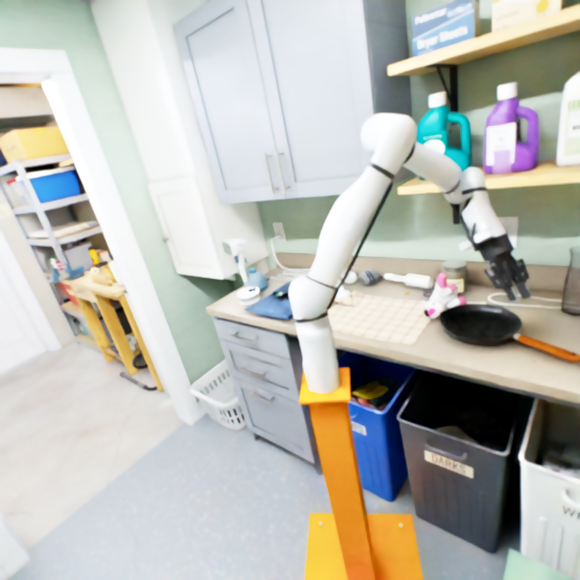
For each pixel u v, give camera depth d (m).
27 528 1.838
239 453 2.018
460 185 0.940
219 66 1.390
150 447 2.202
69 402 2.846
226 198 1.674
